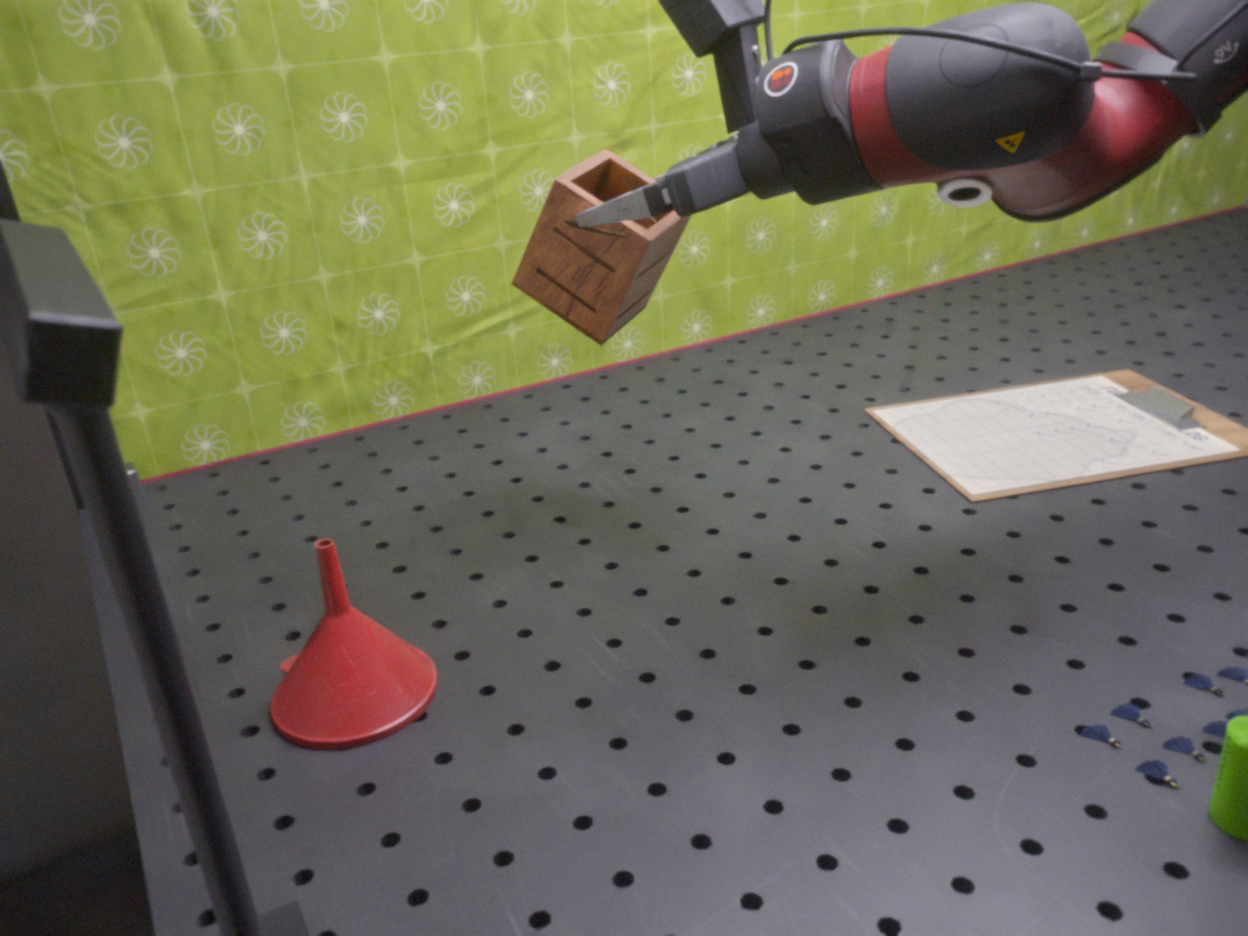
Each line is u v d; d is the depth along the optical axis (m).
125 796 1.863
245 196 1.048
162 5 0.959
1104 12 1.512
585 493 1.018
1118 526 0.903
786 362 1.308
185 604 0.882
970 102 0.610
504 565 0.906
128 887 1.784
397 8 1.054
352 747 0.706
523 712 0.727
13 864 1.812
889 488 0.989
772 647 0.777
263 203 1.059
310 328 1.126
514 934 0.563
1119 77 0.596
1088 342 1.299
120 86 0.966
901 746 0.684
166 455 1.102
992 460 1.020
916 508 0.952
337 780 0.678
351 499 1.038
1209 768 0.643
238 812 0.659
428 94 1.098
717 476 1.034
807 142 0.665
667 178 0.705
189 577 0.921
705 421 1.156
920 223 1.490
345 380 1.165
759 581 0.858
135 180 0.998
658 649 0.783
